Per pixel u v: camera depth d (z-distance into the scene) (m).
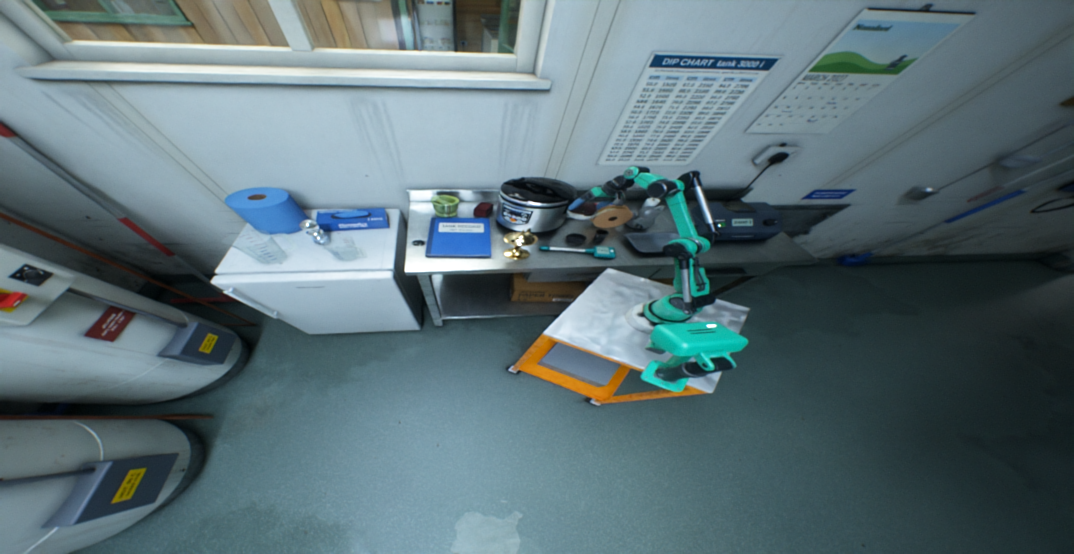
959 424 1.588
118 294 1.074
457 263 1.130
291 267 1.144
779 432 1.525
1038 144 1.334
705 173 1.378
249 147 1.109
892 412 1.618
